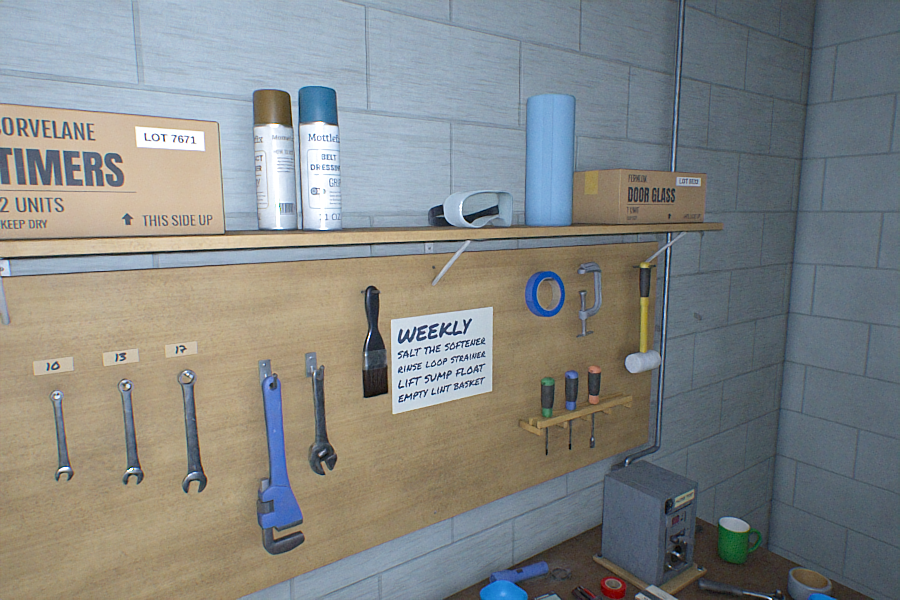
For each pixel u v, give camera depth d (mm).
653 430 1883
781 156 2153
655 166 1719
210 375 1020
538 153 1256
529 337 1471
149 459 979
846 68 2106
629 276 1679
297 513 1087
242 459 1073
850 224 2141
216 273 1005
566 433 1601
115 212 755
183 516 1023
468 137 1308
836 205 2173
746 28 1911
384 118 1179
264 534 1061
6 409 855
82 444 918
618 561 1540
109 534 957
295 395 1119
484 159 1342
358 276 1167
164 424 986
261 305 1058
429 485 1340
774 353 2316
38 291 860
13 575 885
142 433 967
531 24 1374
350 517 1226
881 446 2125
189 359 996
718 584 1448
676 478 1530
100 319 911
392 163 1202
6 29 817
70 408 902
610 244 1613
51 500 902
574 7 1449
